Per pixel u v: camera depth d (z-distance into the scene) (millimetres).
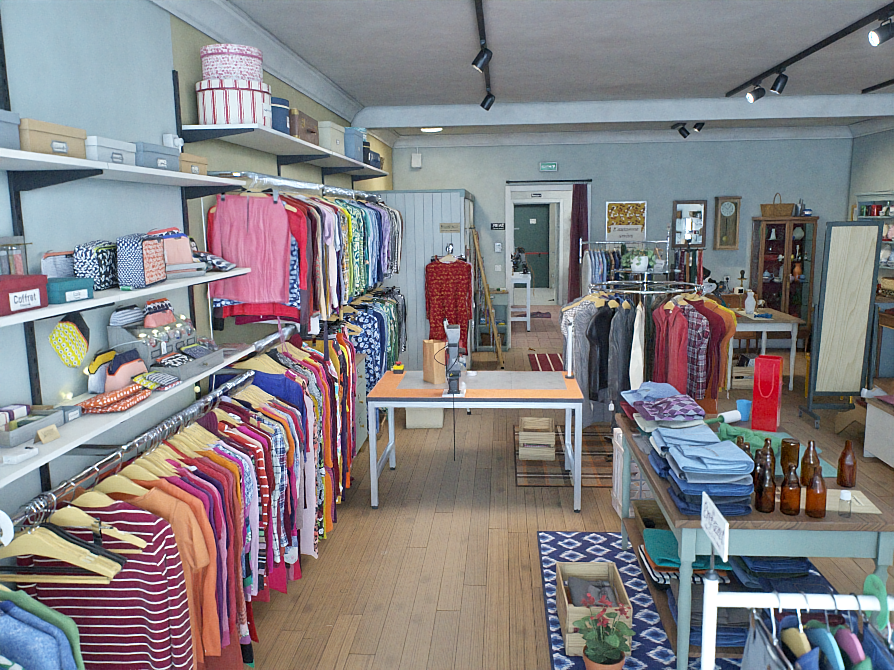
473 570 3775
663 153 9525
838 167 9397
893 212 8043
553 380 4837
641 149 9537
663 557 3136
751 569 3082
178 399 3347
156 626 2153
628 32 4344
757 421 3578
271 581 3423
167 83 3245
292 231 3544
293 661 3021
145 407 2406
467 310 7311
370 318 5644
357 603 3468
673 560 3121
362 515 4493
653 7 3824
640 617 3304
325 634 3214
